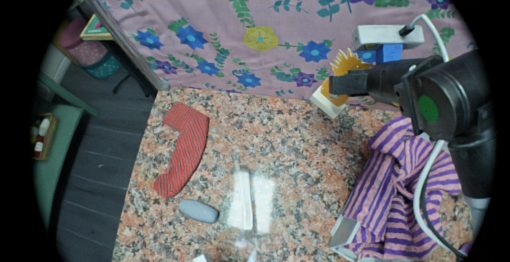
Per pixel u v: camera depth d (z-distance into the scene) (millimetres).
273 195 525
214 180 540
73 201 1249
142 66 510
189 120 587
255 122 591
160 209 518
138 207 519
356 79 268
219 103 612
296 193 526
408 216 433
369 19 324
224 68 514
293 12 337
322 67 462
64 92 1122
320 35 376
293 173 542
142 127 1414
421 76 145
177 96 623
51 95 1500
